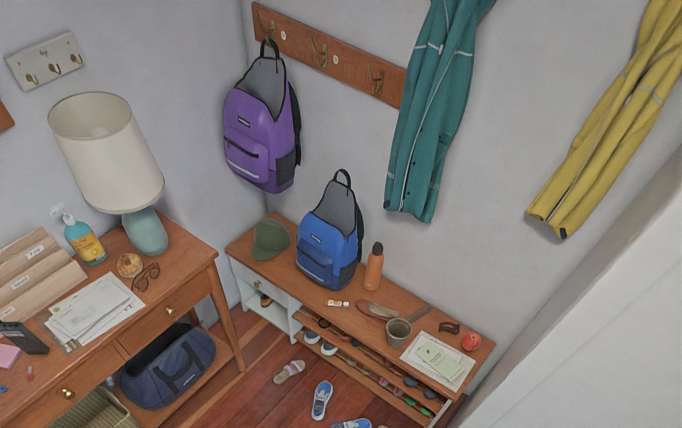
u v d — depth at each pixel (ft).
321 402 6.622
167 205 5.005
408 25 3.449
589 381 2.787
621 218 3.239
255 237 5.963
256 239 5.959
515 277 4.606
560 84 3.105
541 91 3.210
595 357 2.612
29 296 3.822
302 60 4.232
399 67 3.715
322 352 6.808
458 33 3.023
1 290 3.679
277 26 4.131
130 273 4.160
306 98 4.600
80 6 3.227
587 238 3.807
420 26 3.400
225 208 5.842
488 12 3.060
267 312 7.167
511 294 4.812
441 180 4.301
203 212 5.547
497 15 3.041
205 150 4.982
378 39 3.676
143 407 5.629
